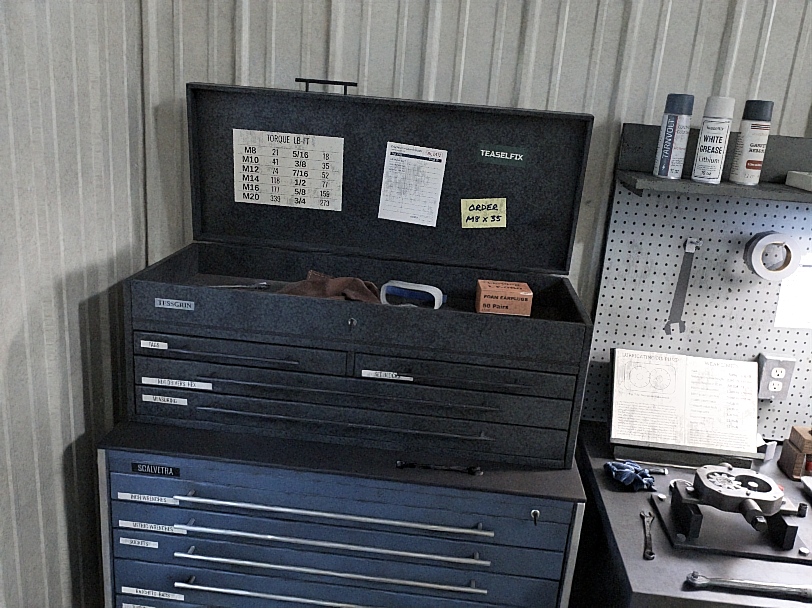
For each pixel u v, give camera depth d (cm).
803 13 178.9
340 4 186.4
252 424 166.5
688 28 182.1
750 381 193.8
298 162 193.5
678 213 189.5
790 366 193.7
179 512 161.2
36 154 152.5
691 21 181.6
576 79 187.7
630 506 168.5
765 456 195.6
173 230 208.2
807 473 188.5
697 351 199.3
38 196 154.9
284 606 165.8
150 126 198.6
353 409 163.4
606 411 206.4
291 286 192.4
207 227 202.9
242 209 200.0
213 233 203.4
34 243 156.1
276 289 191.8
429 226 196.9
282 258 198.3
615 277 195.6
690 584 141.3
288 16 189.4
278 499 158.1
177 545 163.7
